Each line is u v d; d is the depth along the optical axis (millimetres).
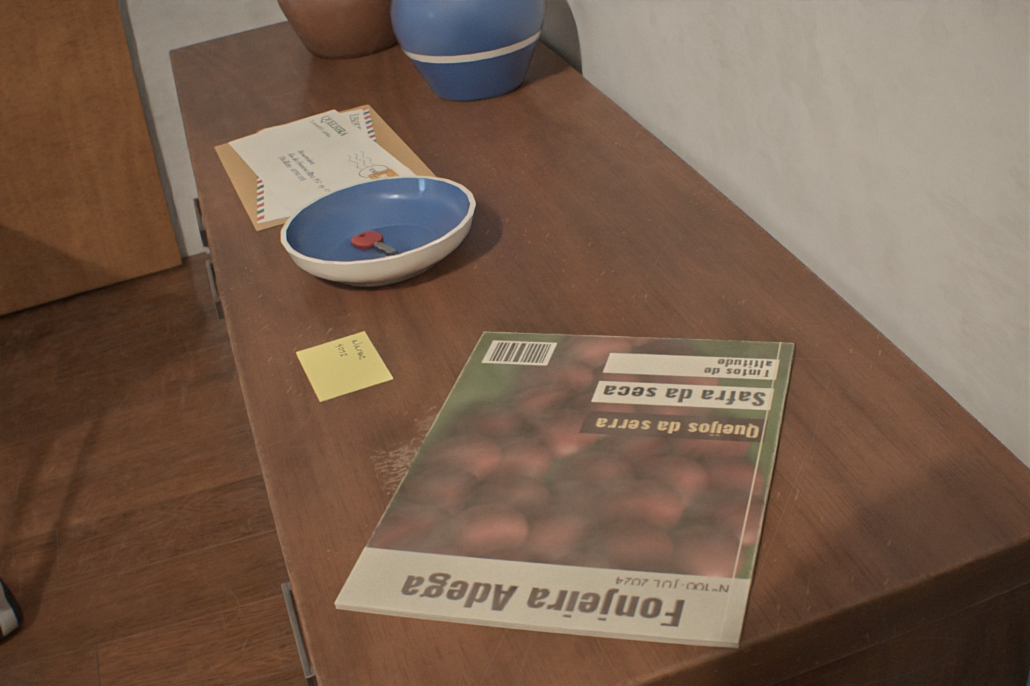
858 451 716
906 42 721
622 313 879
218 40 1595
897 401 751
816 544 655
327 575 685
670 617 619
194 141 1283
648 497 701
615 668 601
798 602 621
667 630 612
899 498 676
